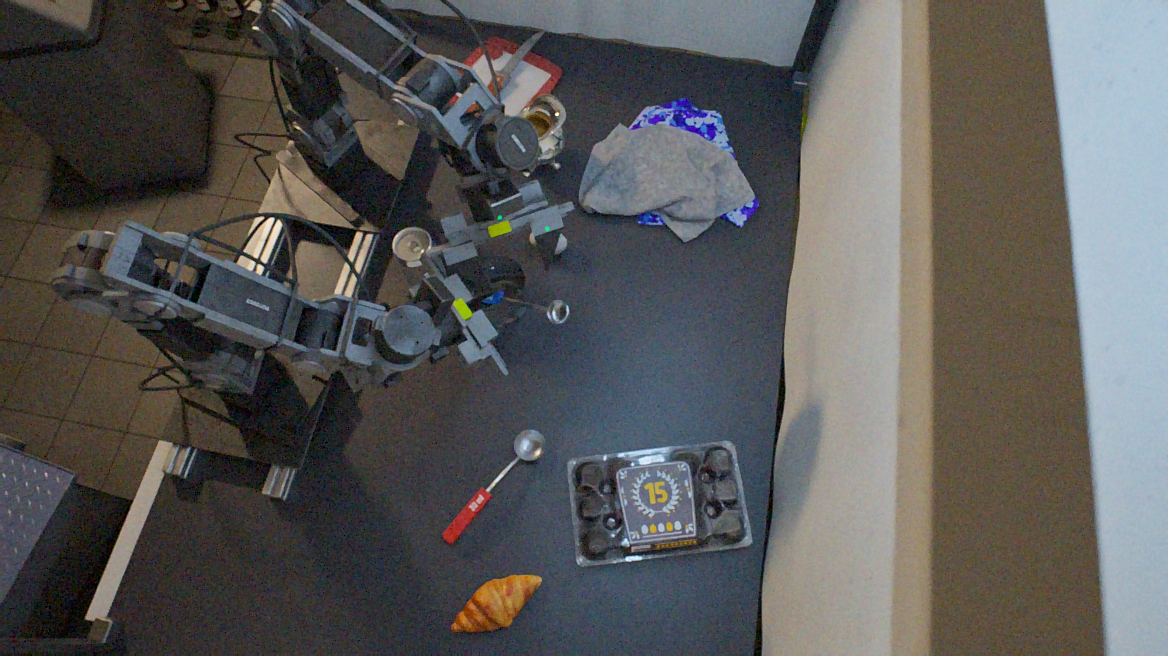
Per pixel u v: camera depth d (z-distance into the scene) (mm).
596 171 1319
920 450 146
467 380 1160
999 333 155
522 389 1155
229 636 1002
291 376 1112
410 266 1122
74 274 731
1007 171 172
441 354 938
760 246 1264
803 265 1143
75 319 2164
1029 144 175
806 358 1051
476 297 986
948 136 176
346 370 915
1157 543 309
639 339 1191
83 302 747
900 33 835
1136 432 333
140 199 2341
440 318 898
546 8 1414
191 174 2350
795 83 1383
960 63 186
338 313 883
